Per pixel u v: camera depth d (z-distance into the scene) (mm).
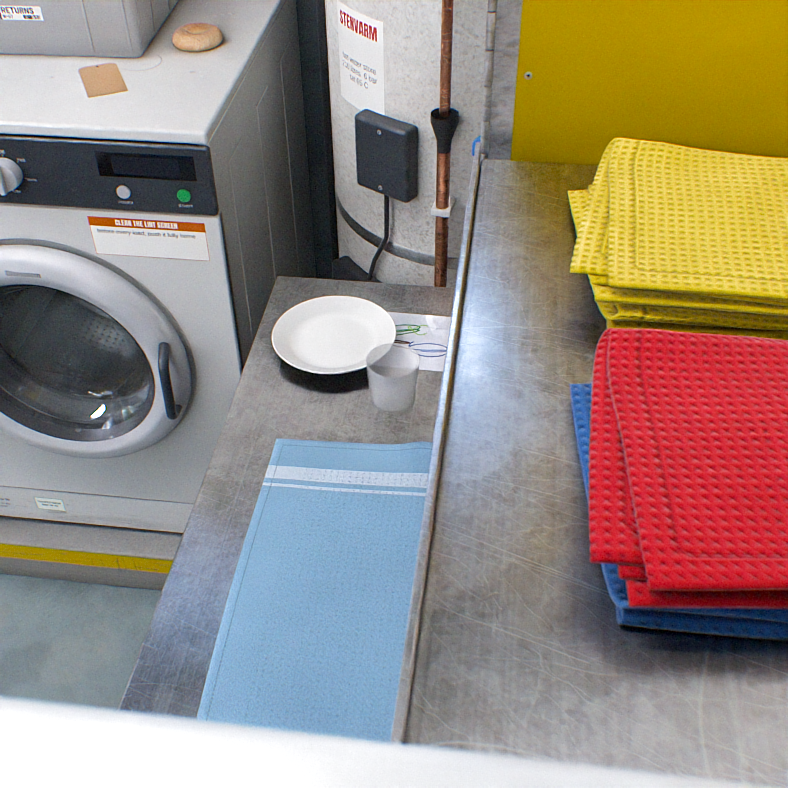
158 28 1816
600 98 678
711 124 680
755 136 681
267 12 1884
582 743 372
